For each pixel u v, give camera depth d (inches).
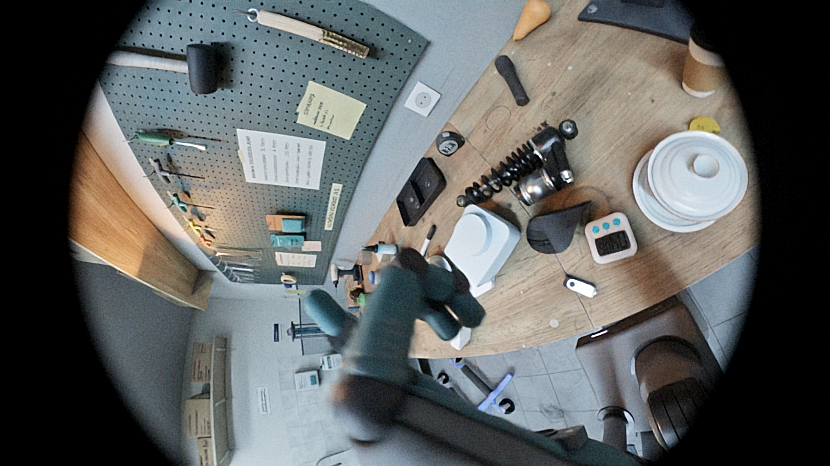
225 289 40.86
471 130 16.92
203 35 4.68
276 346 49.84
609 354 8.40
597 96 6.83
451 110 19.35
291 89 11.60
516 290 11.42
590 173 7.81
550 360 28.11
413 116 18.96
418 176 24.29
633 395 5.25
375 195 28.36
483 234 10.93
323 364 52.30
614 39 4.79
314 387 44.90
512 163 10.84
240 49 6.99
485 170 15.20
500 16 10.29
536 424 23.72
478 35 12.00
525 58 11.07
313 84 12.05
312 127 15.47
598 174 7.38
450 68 14.84
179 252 20.47
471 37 12.15
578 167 8.47
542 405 24.99
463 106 18.09
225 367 33.09
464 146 17.66
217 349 31.65
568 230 8.06
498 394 33.86
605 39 5.28
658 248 4.36
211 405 19.35
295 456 25.07
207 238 20.81
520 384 31.77
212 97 8.46
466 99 17.71
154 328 17.33
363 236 37.45
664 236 4.16
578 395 19.82
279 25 6.46
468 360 47.93
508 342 10.89
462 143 17.47
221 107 9.55
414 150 23.23
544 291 9.64
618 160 6.30
